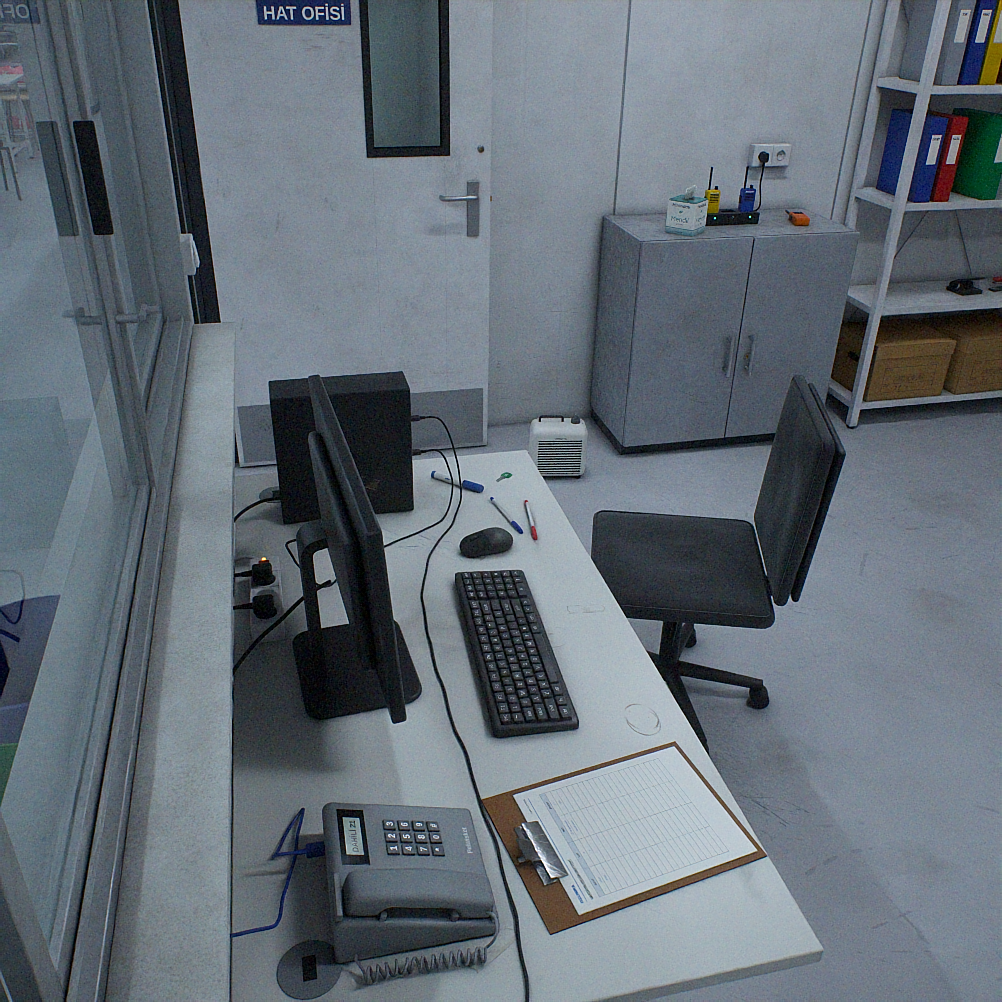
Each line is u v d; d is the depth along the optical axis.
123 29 1.934
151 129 2.034
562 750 1.427
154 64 2.112
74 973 0.772
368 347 3.668
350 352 3.661
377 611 1.215
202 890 0.883
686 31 3.571
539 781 1.371
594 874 1.225
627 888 1.207
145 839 0.934
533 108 3.579
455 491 2.134
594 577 1.837
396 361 3.722
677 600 2.237
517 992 1.087
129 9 1.920
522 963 1.114
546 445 3.659
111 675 1.061
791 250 3.615
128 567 1.249
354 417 1.910
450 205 3.477
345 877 1.137
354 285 3.538
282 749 1.421
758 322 3.734
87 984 0.778
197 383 1.961
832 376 4.403
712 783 1.373
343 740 1.439
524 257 3.853
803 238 3.602
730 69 3.677
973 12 3.431
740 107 3.759
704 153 3.815
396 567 1.858
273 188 3.308
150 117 2.022
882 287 3.892
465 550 1.886
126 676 1.110
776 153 3.843
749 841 1.276
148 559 1.337
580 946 1.140
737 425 3.949
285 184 3.310
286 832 1.278
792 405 2.280
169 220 2.130
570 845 1.266
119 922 0.852
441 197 3.401
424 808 1.276
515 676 1.540
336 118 3.245
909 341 4.106
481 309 3.699
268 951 1.128
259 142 3.226
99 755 0.964
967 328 4.270
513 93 3.536
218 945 0.834
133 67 1.970
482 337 3.757
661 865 1.239
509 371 4.084
